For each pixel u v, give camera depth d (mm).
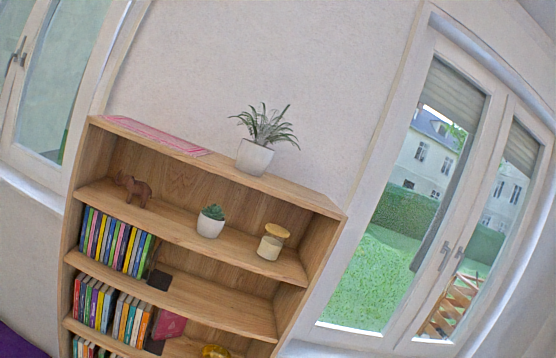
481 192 1375
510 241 1510
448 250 1348
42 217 1077
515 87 1266
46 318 1156
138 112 1058
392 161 1296
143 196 925
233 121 1099
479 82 1279
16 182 1045
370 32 1087
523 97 1301
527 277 1412
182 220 995
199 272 1155
